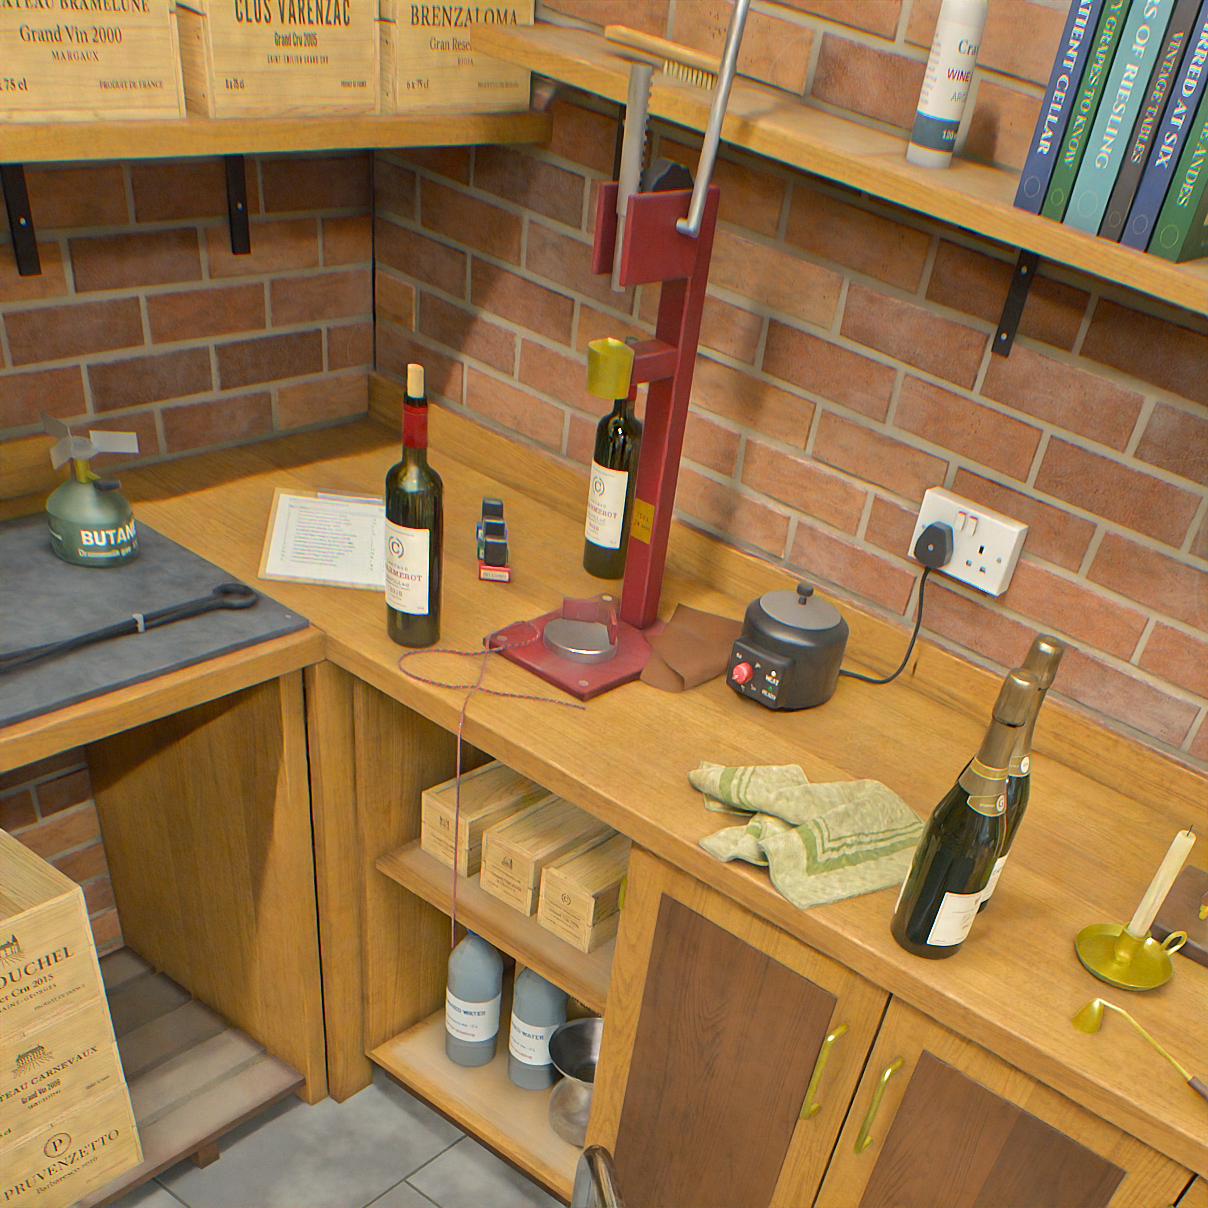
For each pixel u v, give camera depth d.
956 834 1.341
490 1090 2.320
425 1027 2.402
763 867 1.527
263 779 1.898
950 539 1.724
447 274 2.029
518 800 2.037
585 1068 2.275
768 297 1.744
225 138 1.456
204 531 1.864
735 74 1.534
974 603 1.798
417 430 1.553
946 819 1.344
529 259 1.930
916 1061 1.534
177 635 1.634
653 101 1.496
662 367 1.582
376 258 2.094
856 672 1.912
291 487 2.014
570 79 1.541
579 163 1.808
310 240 1.994
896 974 1.450
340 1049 2.289
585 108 1.760
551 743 1.634
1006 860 1.628
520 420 2.092
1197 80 1.212
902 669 1.853
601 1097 1.953
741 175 1.681
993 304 1.582
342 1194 2.243
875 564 1.855
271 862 2.006
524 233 1.916
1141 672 1.713
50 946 1.730
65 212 1.702
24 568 1.682
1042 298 1.546
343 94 1.553
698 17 1.612
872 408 1.739
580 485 2.067
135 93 1.375
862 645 1.915
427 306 2.085
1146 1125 1.355
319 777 1.880
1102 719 1.779
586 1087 2.195
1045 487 1.659
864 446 1.773
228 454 2.057
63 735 1.499
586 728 1.673
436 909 2.252
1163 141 1.252
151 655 1.592
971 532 1.706
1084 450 1.608
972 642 1.830
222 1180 2.219
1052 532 1.683
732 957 1.623
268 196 1.905
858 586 1.889
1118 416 1.566
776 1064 1.679
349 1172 2.278
